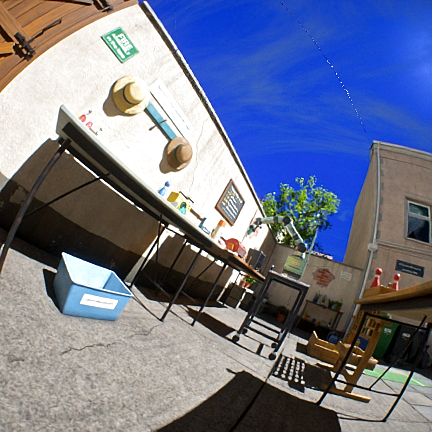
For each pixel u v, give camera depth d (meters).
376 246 3.529
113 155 0.587
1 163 0.530
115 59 0.909
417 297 0.298
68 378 0.247
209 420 0.347
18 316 0.292
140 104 1.180
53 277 0.690
